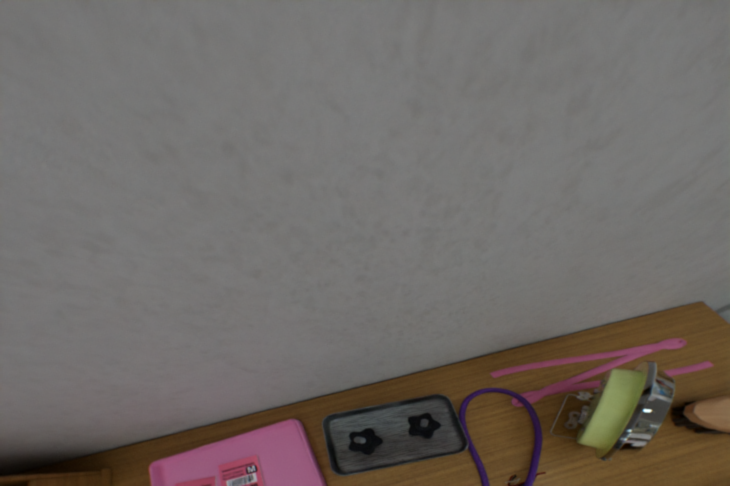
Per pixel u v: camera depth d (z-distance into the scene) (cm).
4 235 7.7
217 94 6.2
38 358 12.9
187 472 27.3
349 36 5.9
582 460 26.6
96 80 5.5
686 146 11.0
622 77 8.0
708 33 7.5
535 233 13.7
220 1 5.0
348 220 10.2
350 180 8.8
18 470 28.0
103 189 7.3
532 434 27.9
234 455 27.8
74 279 9.5
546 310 24.0
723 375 29.8
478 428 28.4
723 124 10.5
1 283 9.0
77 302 10.5
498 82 7.3
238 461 27.3
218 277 11.1
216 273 10.9
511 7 6.1
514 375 30.8
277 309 14.1
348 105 7.0
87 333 12.2
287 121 7.0
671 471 25.9
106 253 9.0
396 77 6.7
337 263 12.1
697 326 32.6
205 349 15.8
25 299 9.8
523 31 6.5
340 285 13.6
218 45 5.5
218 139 6.9
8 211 7.2
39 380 14.5
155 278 10.4
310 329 16.8
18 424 18.6
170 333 13.7
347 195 9.2
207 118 6.5
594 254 17.1
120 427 24.0
